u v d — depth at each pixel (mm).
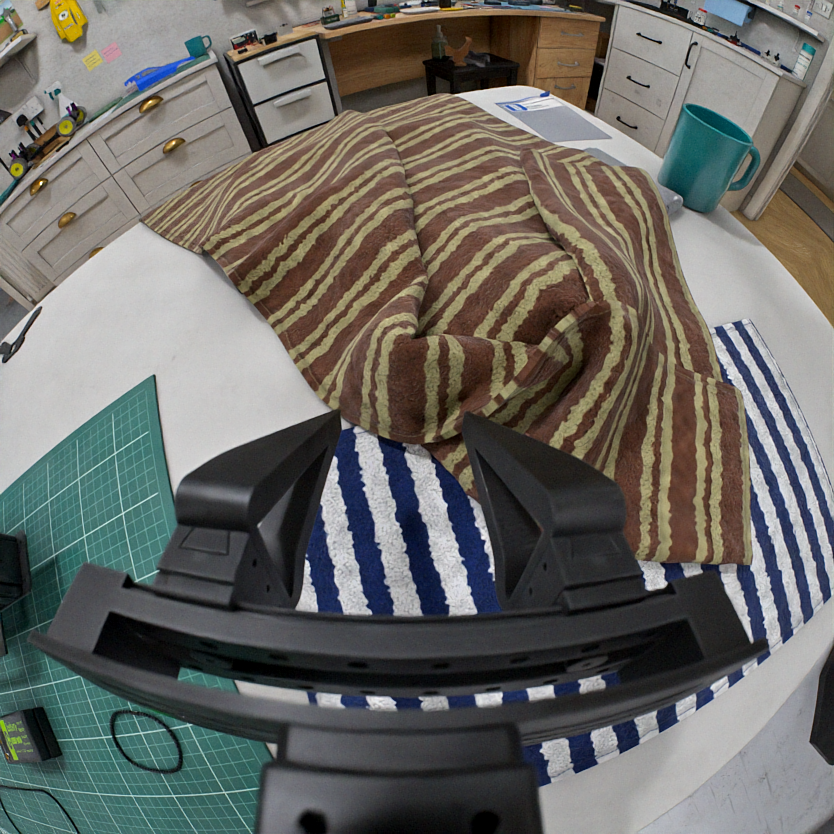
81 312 297
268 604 78
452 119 297
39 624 165
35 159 708
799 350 203
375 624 60
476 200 243
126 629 54
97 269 326
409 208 228
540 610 63
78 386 253
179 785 123
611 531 73
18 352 297
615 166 263
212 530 70
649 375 180
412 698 148
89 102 806
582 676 72
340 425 145
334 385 212
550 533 73
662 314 214
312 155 292
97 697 145
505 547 104
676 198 257
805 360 199
